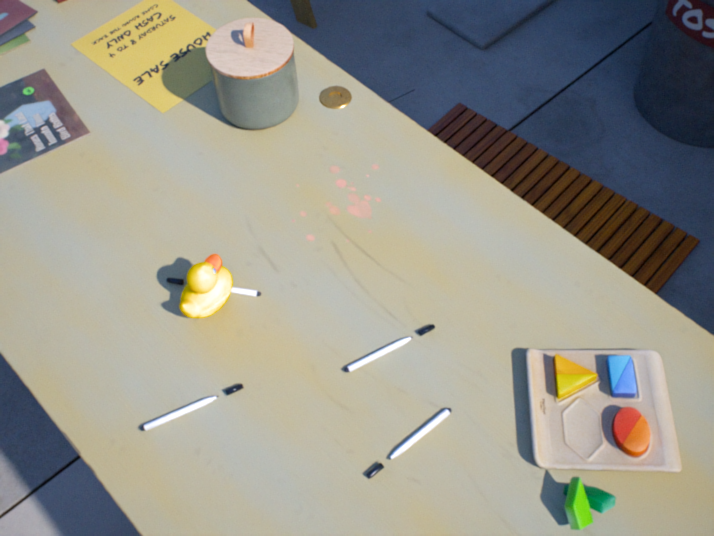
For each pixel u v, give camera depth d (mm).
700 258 2150
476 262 1252
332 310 1210
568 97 2510
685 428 1088
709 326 2032
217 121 1445
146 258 1276
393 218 1307
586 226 2198
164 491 1059
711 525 1014
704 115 2272
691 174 2317
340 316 1204
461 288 1226
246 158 1392
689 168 2330
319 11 2785
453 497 1043
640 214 2216
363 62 2630
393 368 1152
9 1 1638
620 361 1112
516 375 1140
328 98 1466
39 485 1853
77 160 1400
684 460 1062
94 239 1301
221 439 1098
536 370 1130
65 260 1279
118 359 1174
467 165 1367
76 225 1318
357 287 1232
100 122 1452
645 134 2411
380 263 1257
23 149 1413
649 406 1087
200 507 1046
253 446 1091
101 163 1395
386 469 1067
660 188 2291
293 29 2735
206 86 1497
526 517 1026
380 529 1023
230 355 1172
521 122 2461
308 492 1052
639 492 1040
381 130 1420
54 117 1456
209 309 1182
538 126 2444
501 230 1286
